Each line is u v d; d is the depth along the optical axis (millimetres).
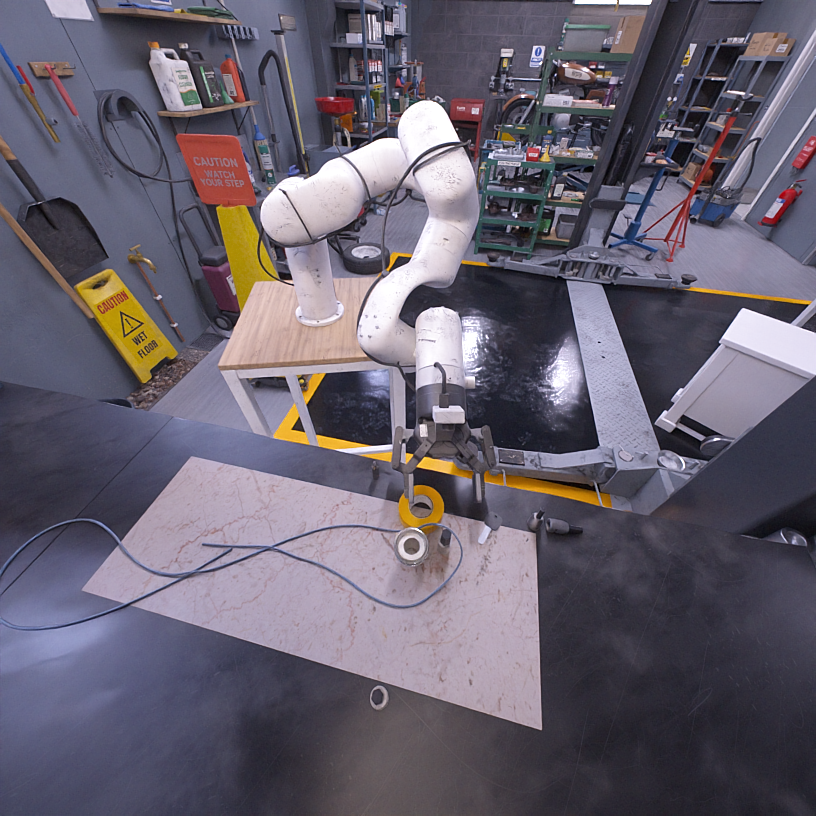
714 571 434
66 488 495
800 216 3759
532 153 2930
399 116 4654
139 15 1652
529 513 484
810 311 2026
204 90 2037
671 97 5867
